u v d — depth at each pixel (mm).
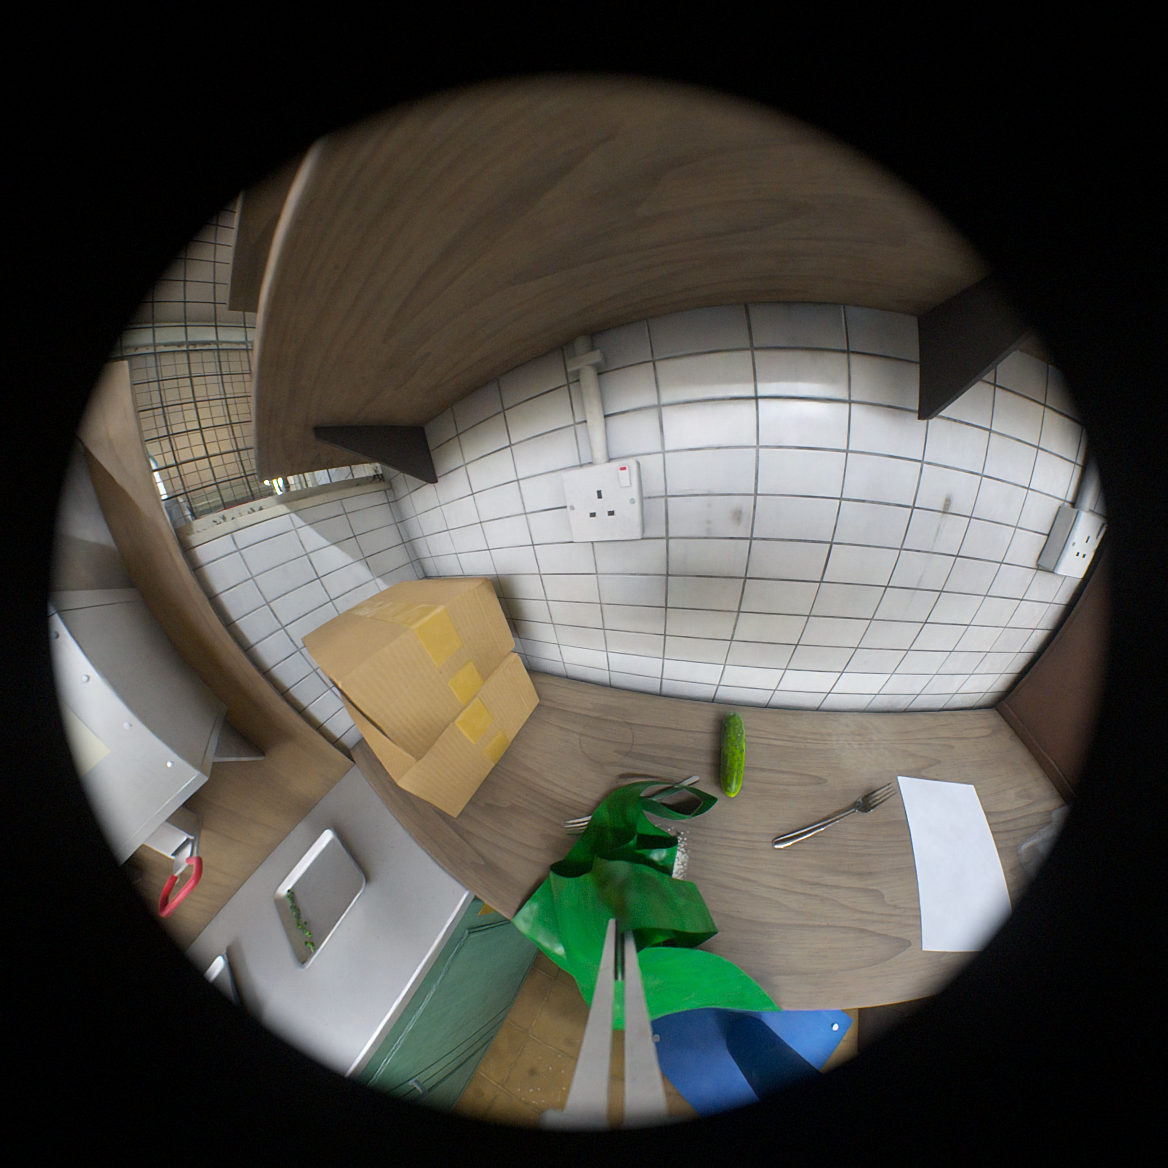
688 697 374
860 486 138
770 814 173
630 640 359
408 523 435
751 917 92
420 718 196
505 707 320
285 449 146
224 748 93
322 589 296
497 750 302
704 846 168
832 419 124
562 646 430
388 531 408
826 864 103
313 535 271
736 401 157
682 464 210
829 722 238
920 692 173
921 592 138
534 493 292
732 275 71
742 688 319
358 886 127
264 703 179
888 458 111
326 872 127
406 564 458
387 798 238
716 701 354
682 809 211
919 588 138
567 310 118
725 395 158
